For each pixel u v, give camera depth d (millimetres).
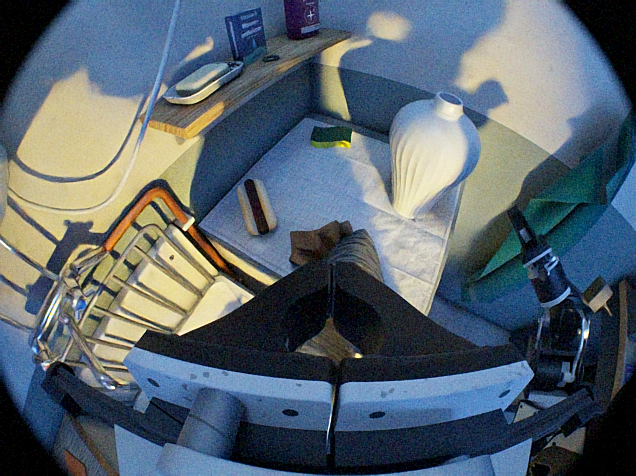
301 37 392
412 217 506
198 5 244
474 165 339
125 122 268
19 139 120
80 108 189
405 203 476
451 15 308
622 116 173
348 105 658
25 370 166
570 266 561
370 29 431
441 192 400
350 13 414
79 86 170
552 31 189
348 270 100
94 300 276
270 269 467
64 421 231
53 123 161
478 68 373
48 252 215
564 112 300
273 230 508
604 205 263
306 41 392
